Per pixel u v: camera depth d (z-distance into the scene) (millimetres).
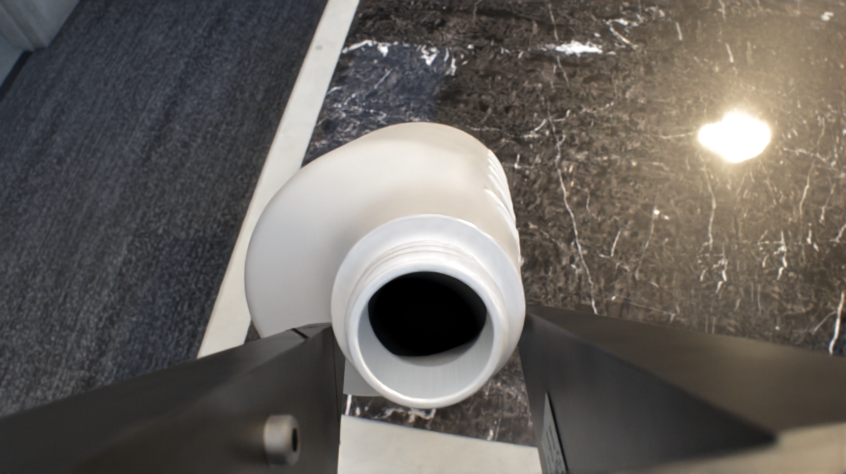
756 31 484
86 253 1268
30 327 1190
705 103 448
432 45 490
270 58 1510
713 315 368
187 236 1273
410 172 142
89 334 1176
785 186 409
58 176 1377
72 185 1361
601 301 377
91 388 1120
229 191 1321
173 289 1215
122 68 1538
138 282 1227
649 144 432
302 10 1591
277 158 445
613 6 504
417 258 92
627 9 501
